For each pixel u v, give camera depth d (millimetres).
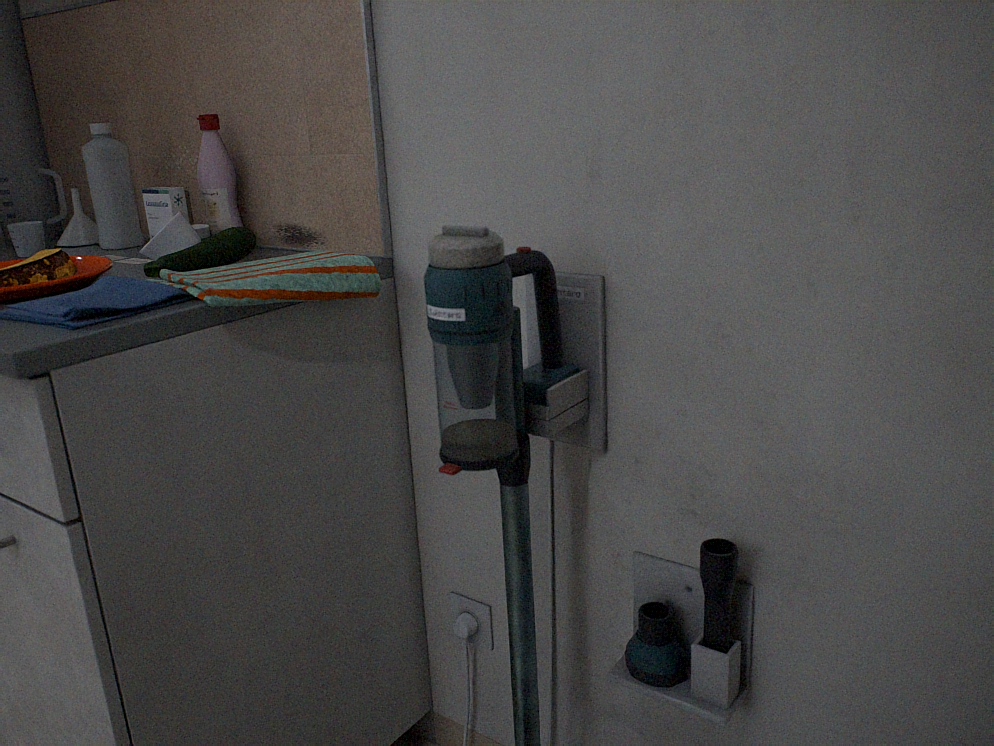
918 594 957
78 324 947
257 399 1122
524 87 1077
